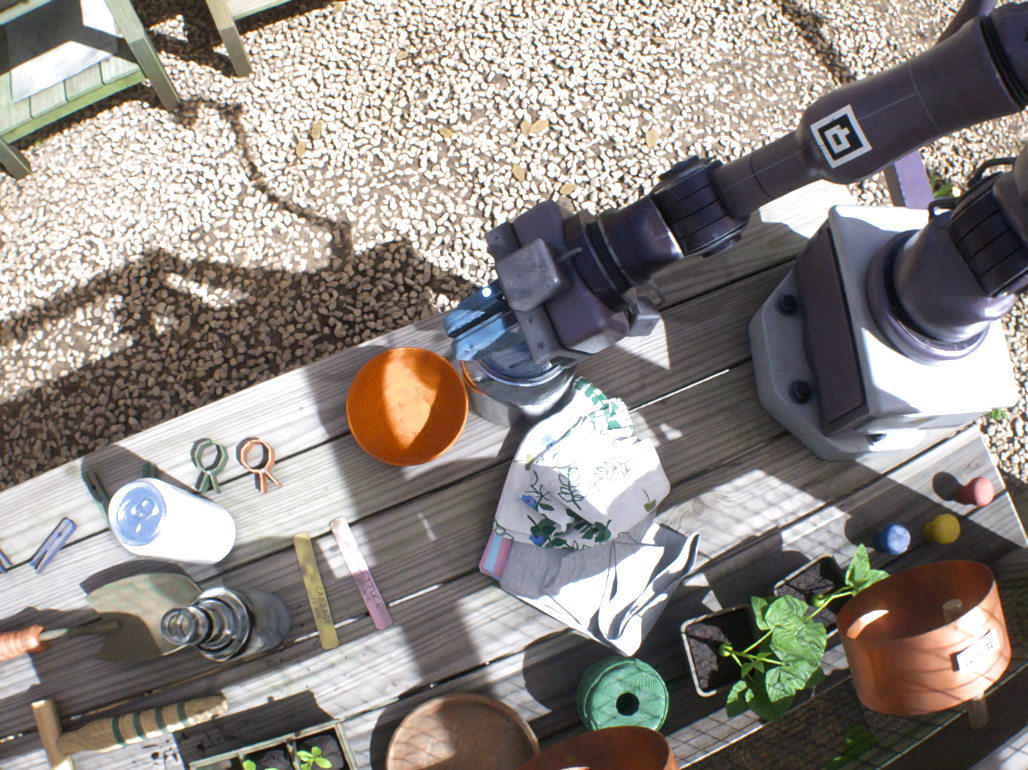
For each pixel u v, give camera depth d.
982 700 0.342
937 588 0.420
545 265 0.433
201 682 0.678
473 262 1.705
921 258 0.554
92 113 1.806
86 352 1.610
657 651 0.700
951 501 0.748
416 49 1.870
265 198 1.731
